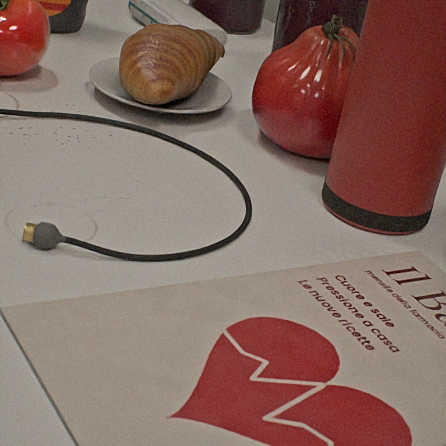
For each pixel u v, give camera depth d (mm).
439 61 627
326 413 495
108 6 1025
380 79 642
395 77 636
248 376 511
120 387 486
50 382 480
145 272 589
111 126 764
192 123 796
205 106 800
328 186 699
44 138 725
